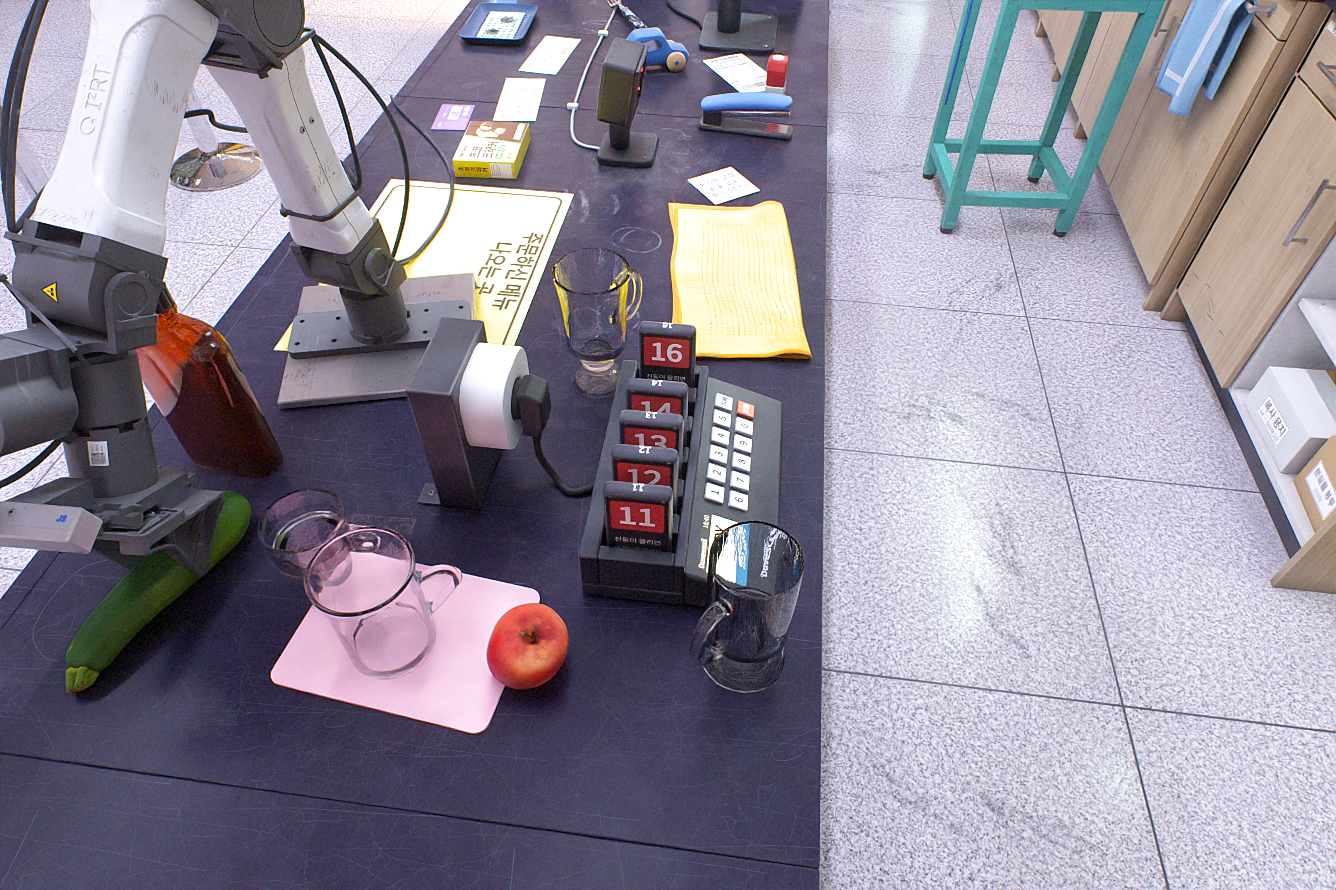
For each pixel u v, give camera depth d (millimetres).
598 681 690
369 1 4037
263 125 714
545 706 675
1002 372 2293
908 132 3213
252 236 2688
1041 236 2744
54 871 588
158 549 630
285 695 678
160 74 587
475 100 1391
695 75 1466
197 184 2855
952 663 1697
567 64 1490
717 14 1636
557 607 737
